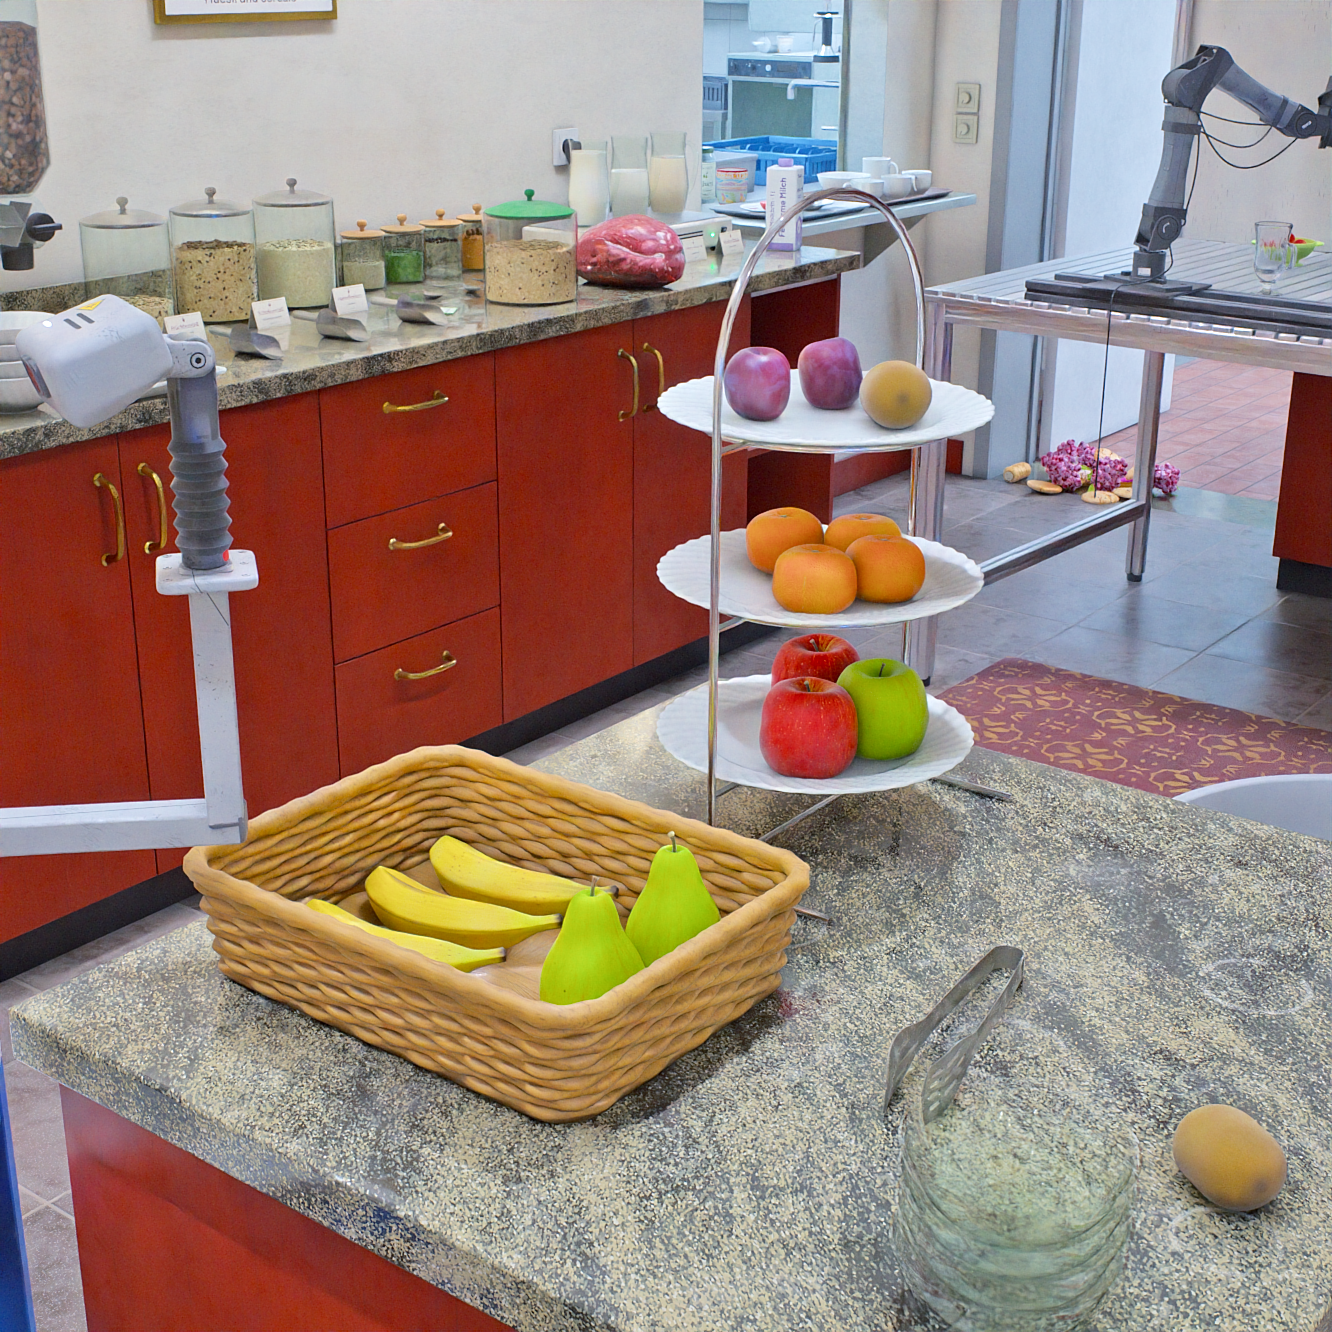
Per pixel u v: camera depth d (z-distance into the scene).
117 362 1.090
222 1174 1.219
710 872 1.353
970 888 1.461
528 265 3.812
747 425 1.440
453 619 3.715
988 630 4.776
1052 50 5.882
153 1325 1.323
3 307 3.469
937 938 1.387
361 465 3.434
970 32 5.782
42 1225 2.531
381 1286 1.147
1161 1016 1.287
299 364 3.283
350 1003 1.238
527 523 3.830
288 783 3.457
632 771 1.665
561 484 3.888
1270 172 4.699
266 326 3.590
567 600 3.983
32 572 2.931
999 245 5.897
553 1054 1.133
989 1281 1.029
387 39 4.111
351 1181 1.109
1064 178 6.071
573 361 3.837
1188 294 3.880
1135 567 5.137
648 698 4.327
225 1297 1.256
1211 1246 1.059
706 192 5.358
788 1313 1.004
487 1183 1.108
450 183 4.350
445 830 1.492
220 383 3.136
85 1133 1.309
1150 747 4.079
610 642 4.131
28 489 2.895
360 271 3.967
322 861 1.403
